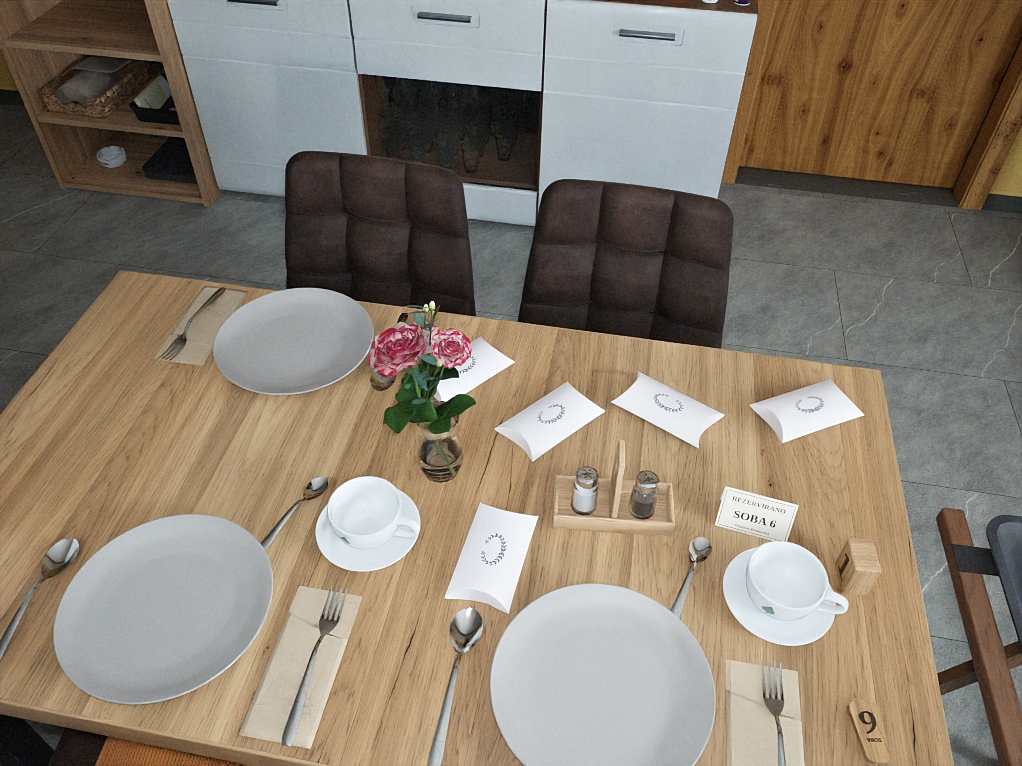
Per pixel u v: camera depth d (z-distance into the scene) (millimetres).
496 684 992
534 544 1158
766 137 3178
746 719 986
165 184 3094
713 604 1096
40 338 2540
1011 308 2695
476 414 1330
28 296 2679
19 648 1041
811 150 3181
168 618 1064
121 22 2832
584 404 1313
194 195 3045
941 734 979
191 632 1050
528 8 2406
